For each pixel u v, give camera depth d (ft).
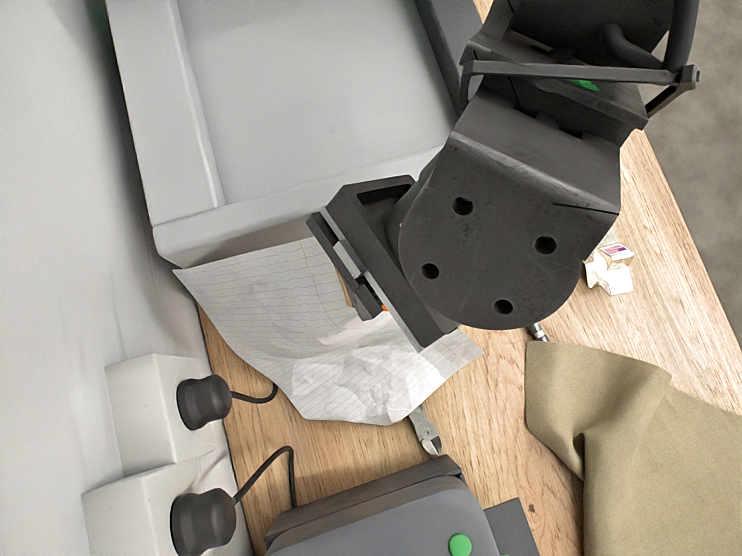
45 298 0.990
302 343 1.407
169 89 1.402
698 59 4.891
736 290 4.405
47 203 1.095
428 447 1.765
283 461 1.780
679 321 1.882
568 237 0.467
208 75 1.532
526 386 1.826
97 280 1.218
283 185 1.456
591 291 1.907
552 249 0.487
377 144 1.484
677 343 1.865
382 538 1.238
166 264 1.724
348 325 1.250
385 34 1.563
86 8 1.659
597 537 1.650
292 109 1.508
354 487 1.727
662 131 4.728
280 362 1.704
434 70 1.536
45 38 1.305
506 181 0.458
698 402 1.810
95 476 0.983
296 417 1.811
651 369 1.730
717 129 4.732
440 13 1.447
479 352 1.724
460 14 1.446
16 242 0.950
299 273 1.211
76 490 0.914
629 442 1.649
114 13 1.454
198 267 1.410
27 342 0.899
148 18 1.450
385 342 1.649
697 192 4.598
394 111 1.507
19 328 0.889
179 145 1.366
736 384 1.833
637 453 1.759
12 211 0.964
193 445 1.205
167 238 1.303
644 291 1.907
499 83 0.585
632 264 1.929
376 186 0.931
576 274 0.486
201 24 1.570
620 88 0.596
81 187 1.272
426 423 1.767
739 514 1.700
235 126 1.496
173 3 1.521
